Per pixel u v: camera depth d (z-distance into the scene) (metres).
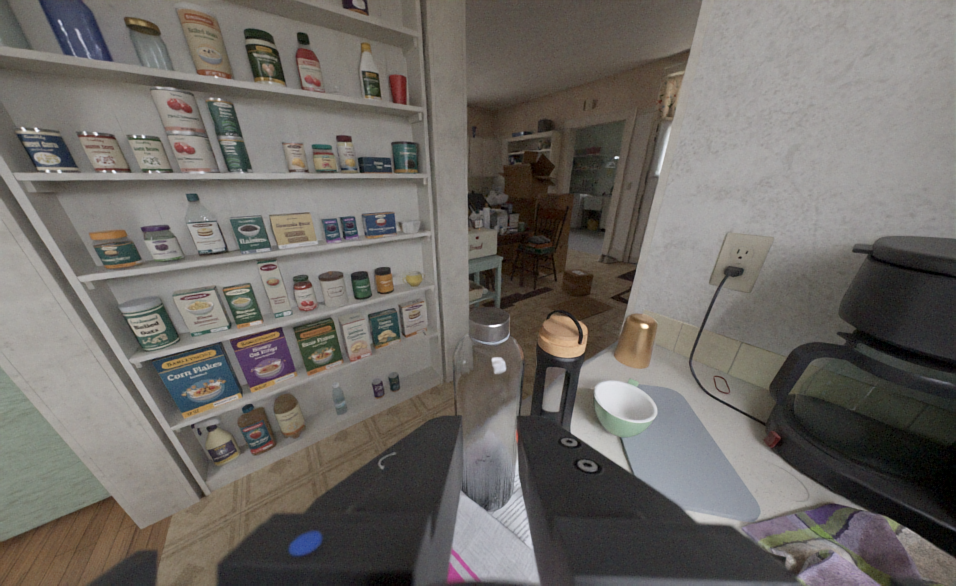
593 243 6.002
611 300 3.207
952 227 0.374
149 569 0.054
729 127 0.523
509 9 2.513
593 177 7.636
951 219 0.373
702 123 0.553
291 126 1.124
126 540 1.102
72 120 0.827
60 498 1.066
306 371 1.365
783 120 0.469
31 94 0.776
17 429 0.948
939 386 0.316
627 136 4.155
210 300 1.091
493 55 3.445
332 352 1.416
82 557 1.053
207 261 1.003
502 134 6.199
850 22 0.399
